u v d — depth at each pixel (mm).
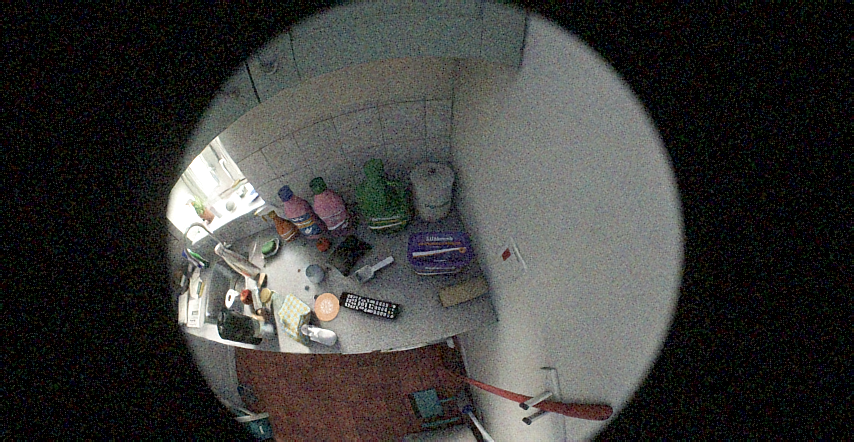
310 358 1146
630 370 76
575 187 175
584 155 144
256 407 724
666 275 57
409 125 526
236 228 631
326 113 406
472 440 605
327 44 99
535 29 86
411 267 606
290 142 438
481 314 518
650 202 73
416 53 142
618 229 121
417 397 1024
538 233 279
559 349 232
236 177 648
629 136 73
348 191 710
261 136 365
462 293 497
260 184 514
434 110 491
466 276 585
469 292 499
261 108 287
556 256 241
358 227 697
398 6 75
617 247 126
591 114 107
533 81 162
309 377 1050
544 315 283
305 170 556
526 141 241
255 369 975
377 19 86
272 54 73
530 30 94
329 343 454
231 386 693
